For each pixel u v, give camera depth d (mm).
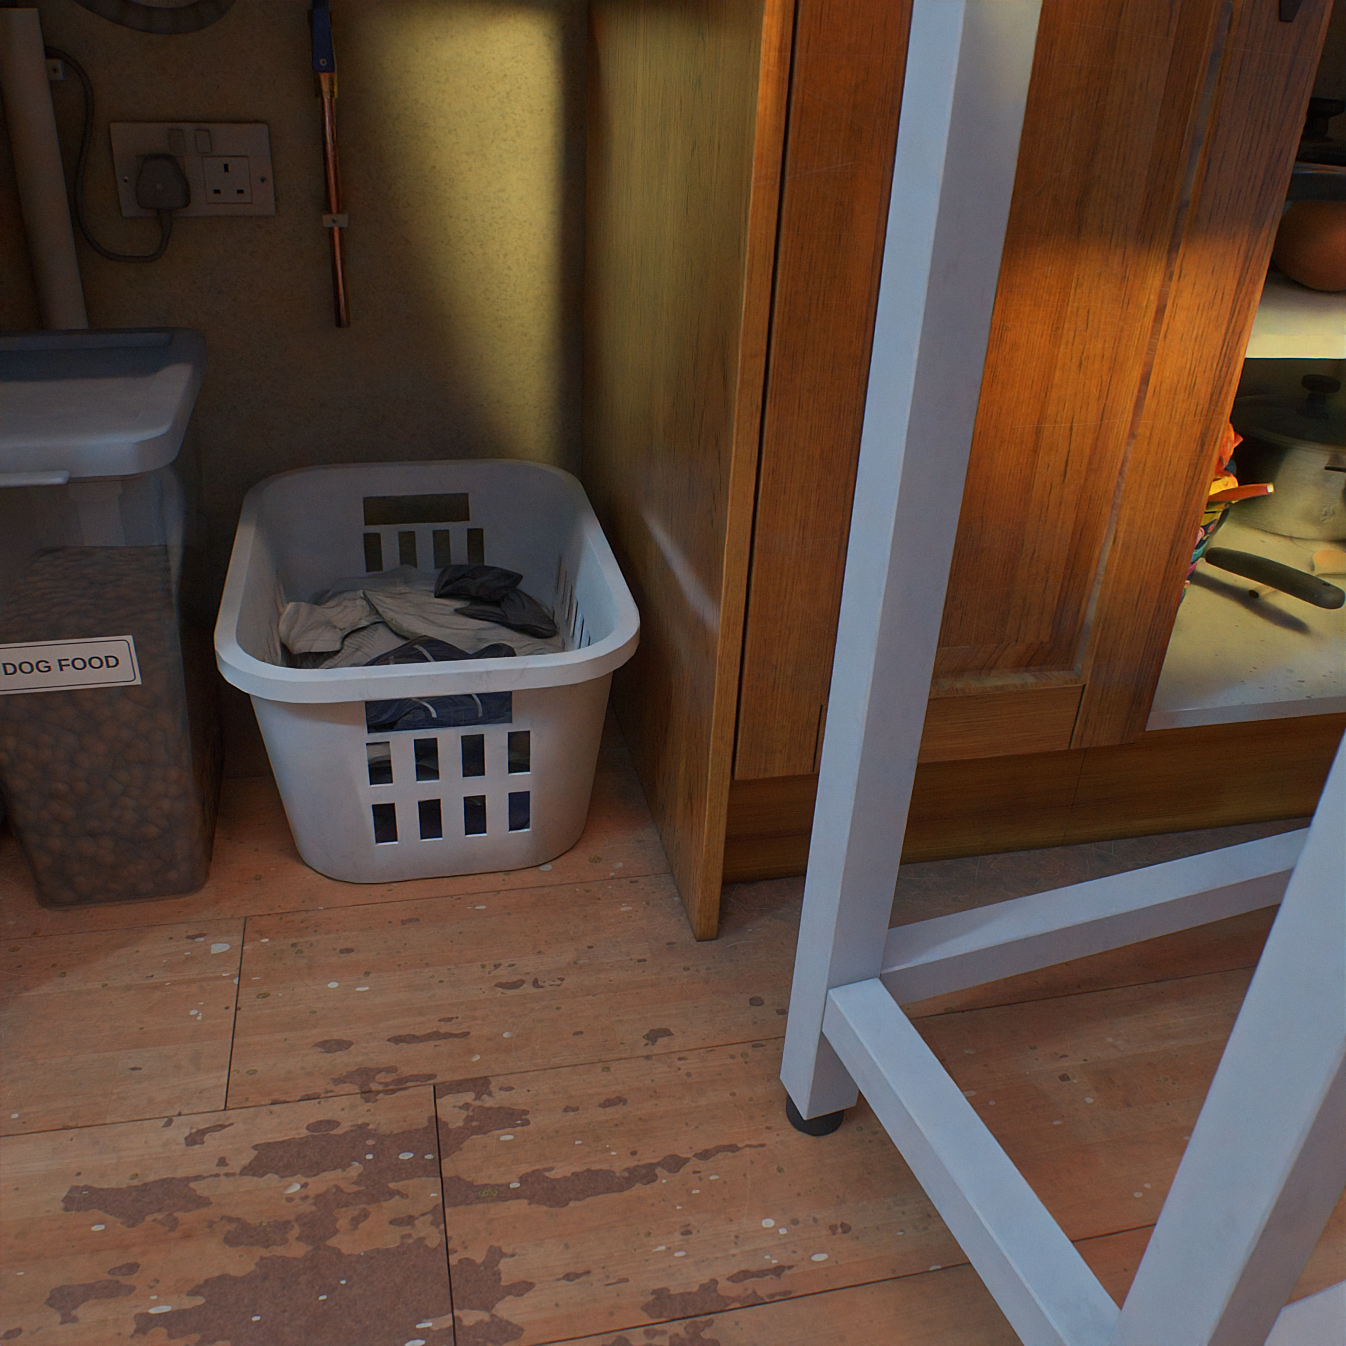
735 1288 704
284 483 1212
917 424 563
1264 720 1083
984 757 941
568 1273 707
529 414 1347
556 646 1228
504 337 1300
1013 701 920
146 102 1115
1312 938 375
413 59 1150
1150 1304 473
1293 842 885
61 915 954
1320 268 1017
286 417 1288
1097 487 851
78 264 1169
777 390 756
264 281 1217
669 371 921
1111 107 717
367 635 1132
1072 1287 561
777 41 656
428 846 996
